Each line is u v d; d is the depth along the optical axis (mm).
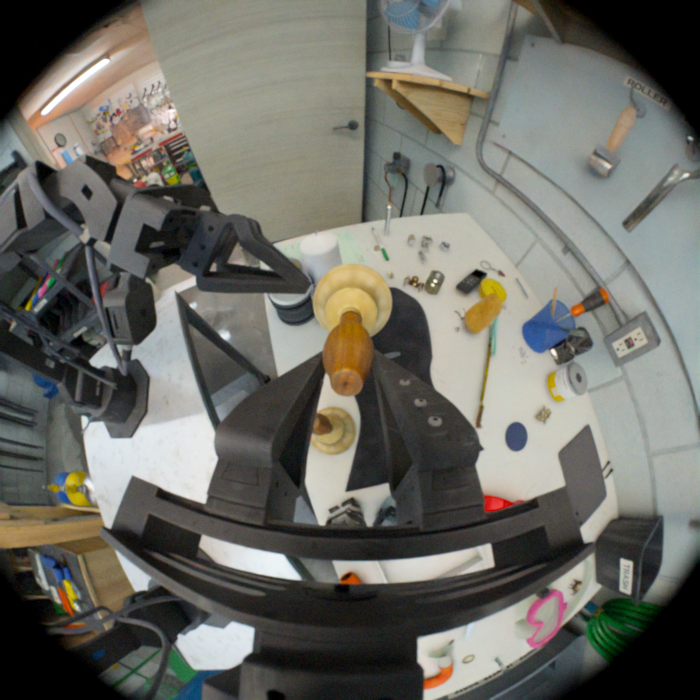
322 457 346
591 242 271
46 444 996
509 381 387
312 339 434
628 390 247
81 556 236
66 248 745
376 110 785
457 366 405
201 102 541
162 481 323
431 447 55
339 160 1039
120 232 62
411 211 965
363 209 1558
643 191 106
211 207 156
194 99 511
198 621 150
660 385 164
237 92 559
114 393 324
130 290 122
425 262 509
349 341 96
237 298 1597
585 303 297
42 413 1065
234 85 521
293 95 646
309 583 56
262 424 62
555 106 164
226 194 1080
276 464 60
